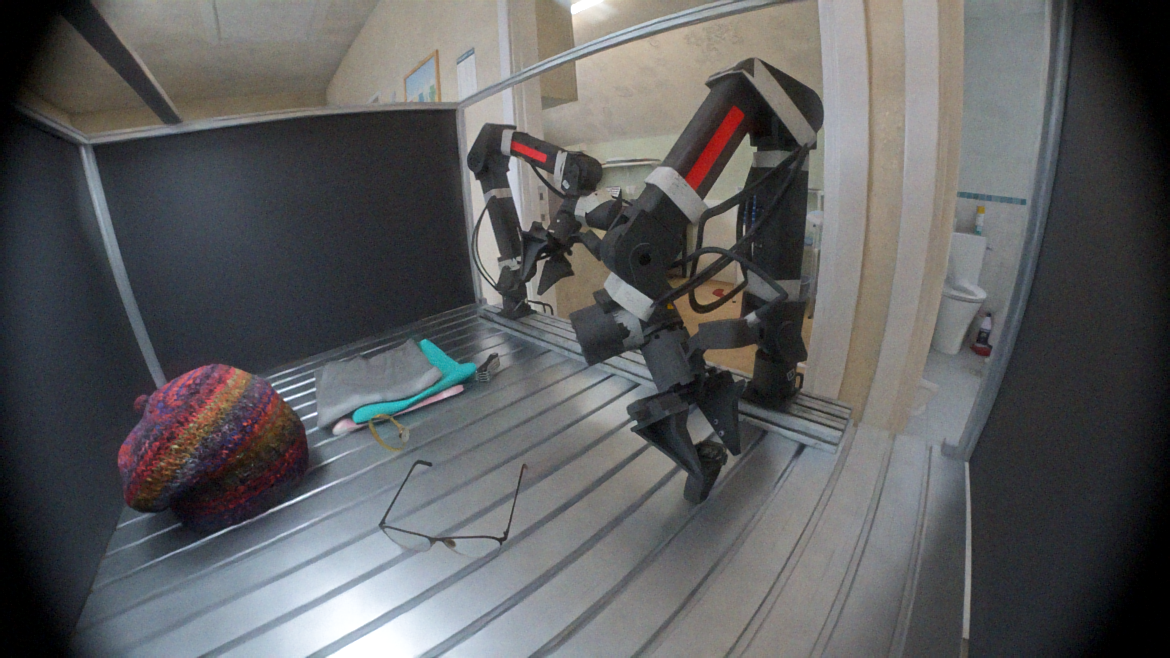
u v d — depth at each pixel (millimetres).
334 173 788
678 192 369
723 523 355
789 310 439
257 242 697
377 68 1942
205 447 301
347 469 453
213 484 314
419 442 516
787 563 306
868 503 338
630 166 4311
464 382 685
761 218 356
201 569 271
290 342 797
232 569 280
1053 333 207
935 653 180
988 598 181
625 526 367
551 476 447
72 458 263
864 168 561
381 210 897
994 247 1958
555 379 679
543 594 295
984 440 317
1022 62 1463
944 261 581
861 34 476
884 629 211
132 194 483
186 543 297
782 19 2056
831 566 280
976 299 1731
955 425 1361
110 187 451
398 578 303
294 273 775
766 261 434
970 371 1768
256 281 713
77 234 370
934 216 506
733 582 287
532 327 842
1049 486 161
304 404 618
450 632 255
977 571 217
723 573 298
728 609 263
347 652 226
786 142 397
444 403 617
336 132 763
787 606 254
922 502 330
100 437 329
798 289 437
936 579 234
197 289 618
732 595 275
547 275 774
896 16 432
